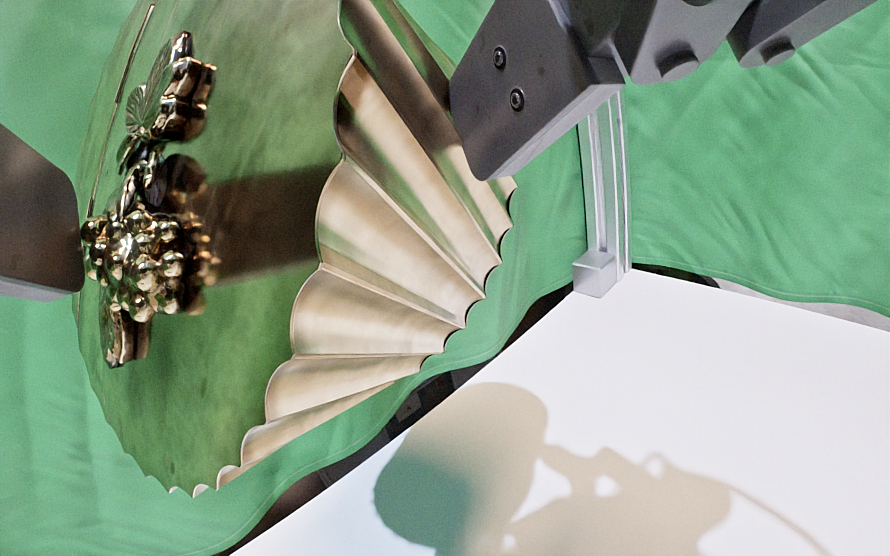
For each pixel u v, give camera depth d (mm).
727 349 295
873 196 232
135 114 59
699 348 308
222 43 51
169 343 60
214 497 215
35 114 120
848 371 223
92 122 78
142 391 68
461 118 75
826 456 177
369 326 70
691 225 393
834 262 279
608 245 422
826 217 268
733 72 290
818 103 233
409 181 64
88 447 166
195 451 60
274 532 235
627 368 312
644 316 368
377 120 51
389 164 57
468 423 301
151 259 51
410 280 76
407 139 57
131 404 71
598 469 236
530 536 206
